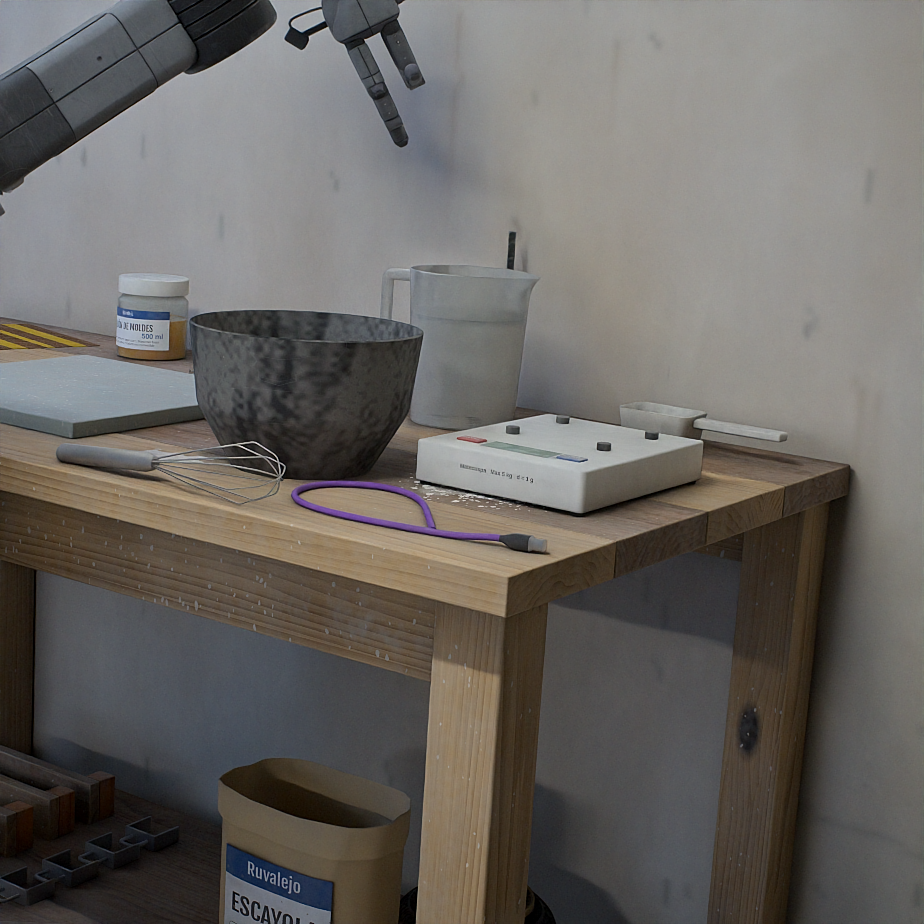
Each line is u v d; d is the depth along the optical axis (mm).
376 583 1466
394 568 1454
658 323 2077
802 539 1927
